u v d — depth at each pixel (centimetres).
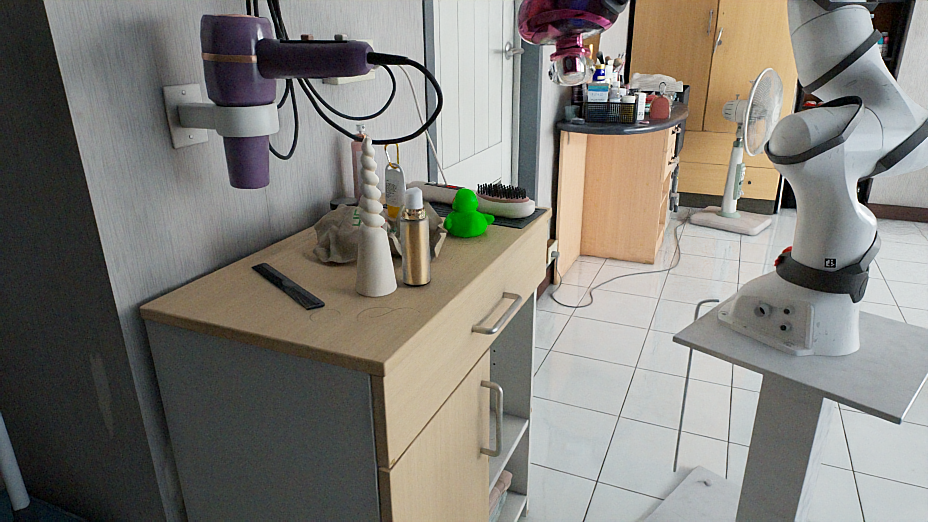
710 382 198.5
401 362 69.3
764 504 115.8
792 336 102.1
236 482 82.9
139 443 85.6
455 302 79.9
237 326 72.6
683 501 147.8
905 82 334.9
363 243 78.5
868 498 150.1
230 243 93.6
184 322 75.4
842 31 92.2
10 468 90.2
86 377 85.4
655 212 285.5
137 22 74.5
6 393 96.2
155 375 84.2
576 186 280.3
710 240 326.5
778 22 332.5
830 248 95.7
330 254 91.7
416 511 79.1
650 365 208.6
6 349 91.7
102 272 76.0
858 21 92.3
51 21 65.4
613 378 201.1
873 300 255.4
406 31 132.6
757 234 335.0
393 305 77.7
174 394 81.9
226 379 76.4
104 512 96.4
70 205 74.1
